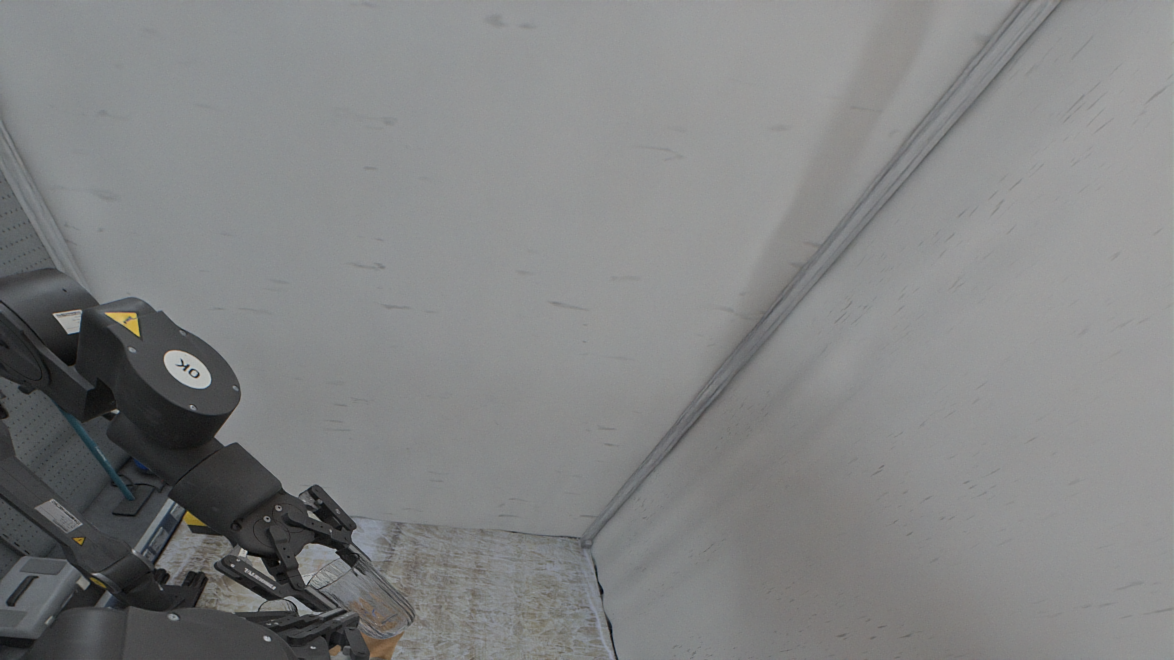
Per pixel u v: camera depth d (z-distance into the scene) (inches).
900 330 15.97
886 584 15.24
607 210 18.06
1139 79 11.08
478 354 24.13
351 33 14.38
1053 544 11.44
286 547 12.91
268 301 22.28
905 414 15.35
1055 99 12.62
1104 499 10.75
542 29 14.04
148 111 16.28
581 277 20.34
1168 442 9.96
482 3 13.65
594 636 32.72
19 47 15.04
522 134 16.23
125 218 19.39
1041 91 12.94
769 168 16.67
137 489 73.46
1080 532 11.02
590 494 34.01
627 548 32.45
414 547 36.72
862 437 16.72
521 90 15.26
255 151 17.14
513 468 31.86
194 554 34.06
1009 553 12.26
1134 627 10.03
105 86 15.71
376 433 29.71
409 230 19.13
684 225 18.44
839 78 14.59
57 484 63.88
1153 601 9.80
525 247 19.52
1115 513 10.53
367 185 17.92
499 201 18.05
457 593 34.07
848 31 13.74
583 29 14.02
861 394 16.84
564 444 29.65
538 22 13.93
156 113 16.33
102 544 22.79
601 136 16.19
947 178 15.06
